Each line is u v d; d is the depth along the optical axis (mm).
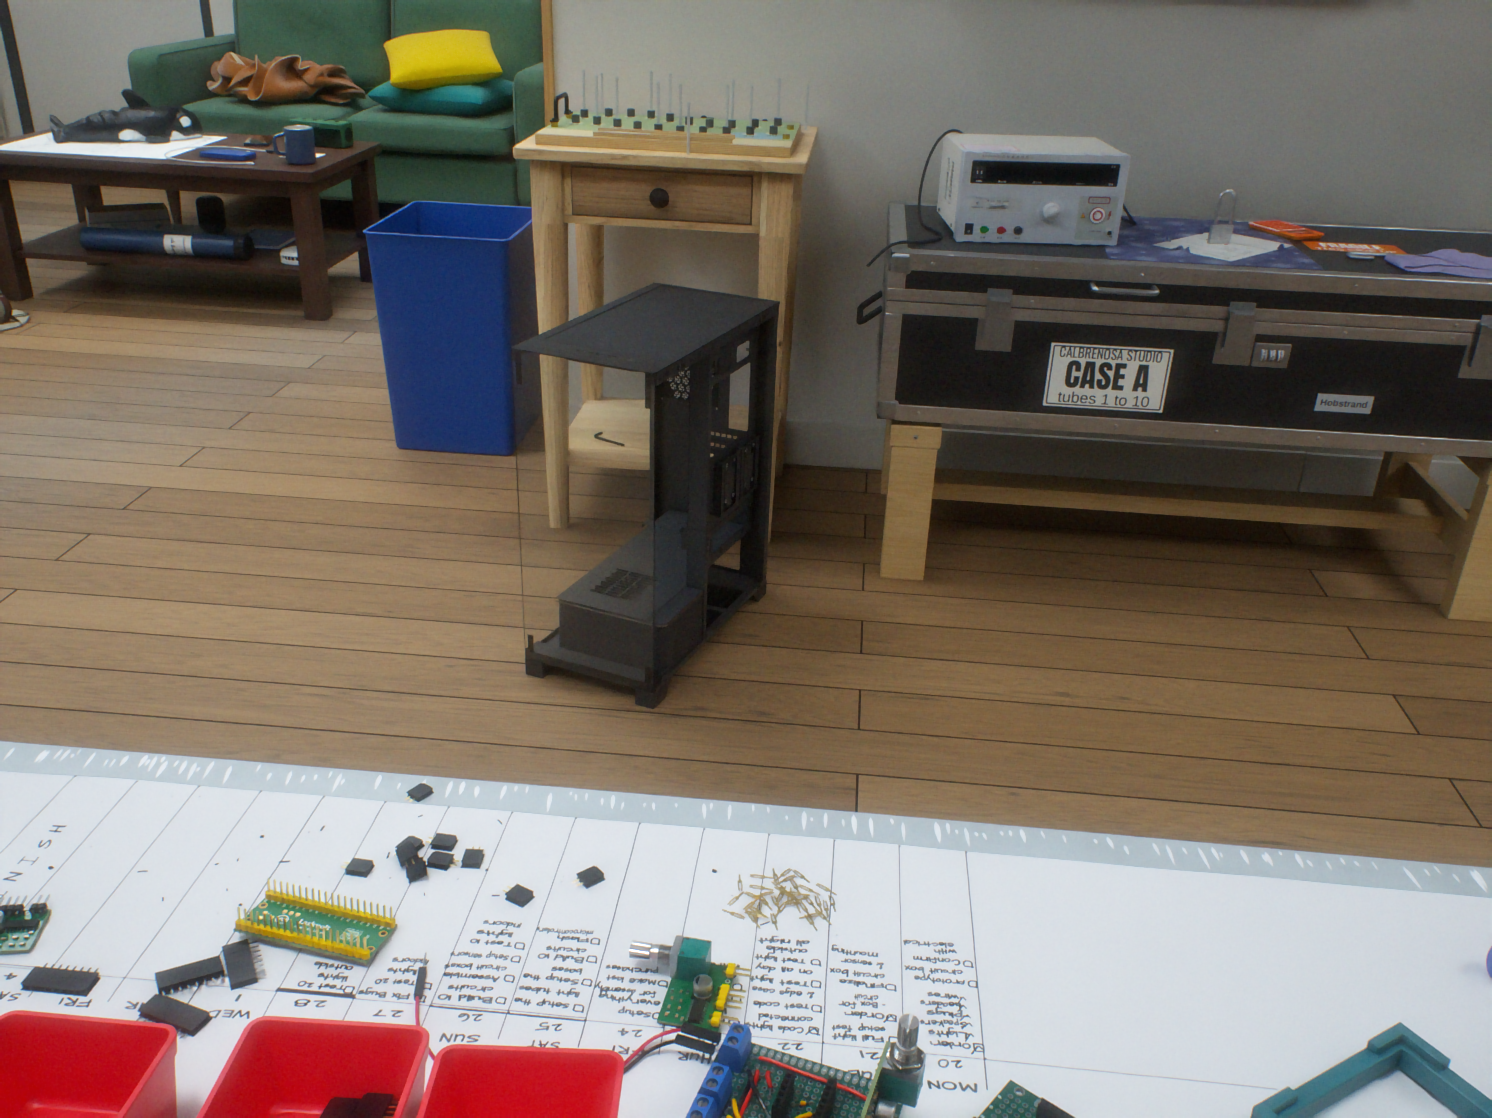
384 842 511
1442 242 2364
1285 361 2165
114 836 509
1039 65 2513
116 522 2515
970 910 487
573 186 2276
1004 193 2199
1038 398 2235
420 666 2078
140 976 443
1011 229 2226
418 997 436
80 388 3187
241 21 4943
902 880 501
